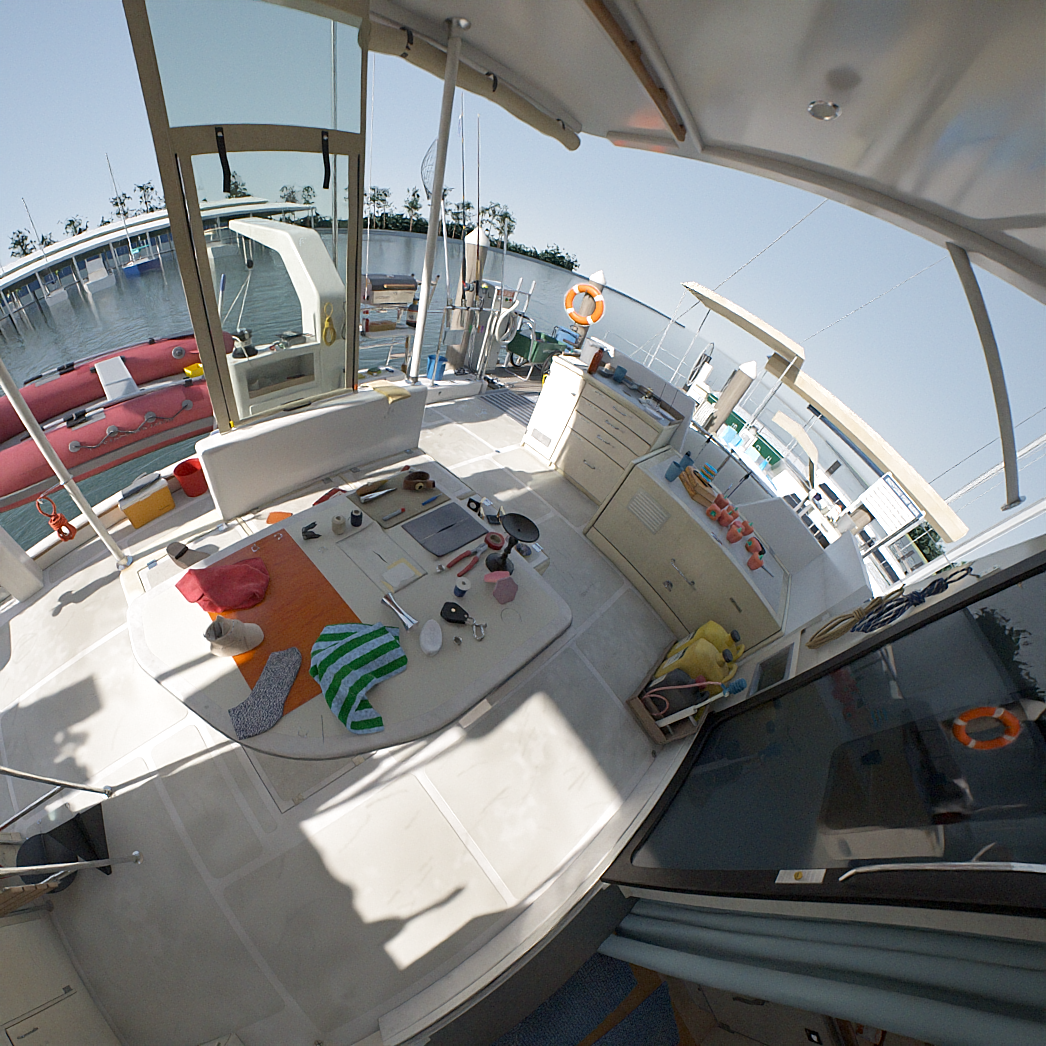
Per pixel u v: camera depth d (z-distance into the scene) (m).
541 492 2.171
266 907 1.216
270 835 1.334
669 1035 0.769
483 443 2.401
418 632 0.871
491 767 1.434
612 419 1.612
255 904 1.219
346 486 1.481
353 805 1.384
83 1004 0.901
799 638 0.861
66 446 1.571
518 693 1.567
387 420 1.381
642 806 1.170
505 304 2.273
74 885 1.197
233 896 1.229
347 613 0.890
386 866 1.284
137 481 1.865
